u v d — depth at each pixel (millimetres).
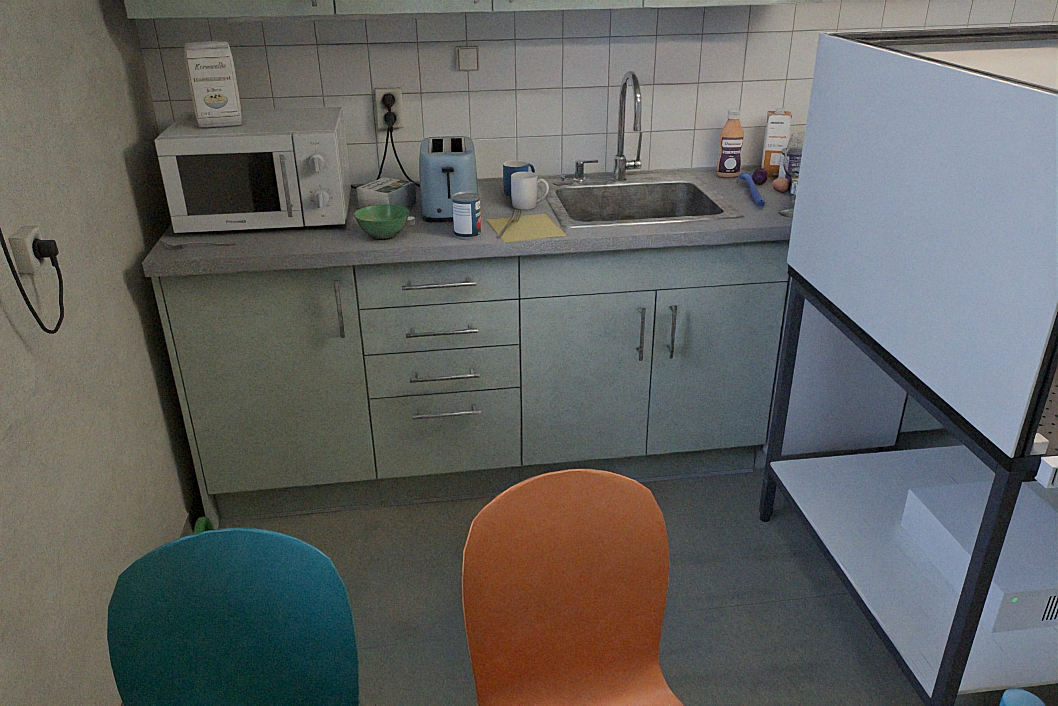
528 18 2589
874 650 2170
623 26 2639
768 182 2749
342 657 1312
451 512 2685
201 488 2517
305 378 2403
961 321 1555
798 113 2846
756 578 2407
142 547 2178
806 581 2395
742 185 2711
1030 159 1356
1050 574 1917
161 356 2444
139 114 2412
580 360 2505
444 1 2234
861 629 2234
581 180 2766
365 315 2343
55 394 1737
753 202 2559
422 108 2664
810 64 2777
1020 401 1417
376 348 2393
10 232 1598
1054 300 1325
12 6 1681
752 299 2495
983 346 1500
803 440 2747
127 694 1292
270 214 2321
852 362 2636
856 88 1864
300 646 1310
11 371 1562
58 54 1883
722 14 2666
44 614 1624
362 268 2280
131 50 2386
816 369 2629
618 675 1517
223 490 2531
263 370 2374
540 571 1412
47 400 1699
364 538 2577
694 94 2767
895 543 2194
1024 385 1404
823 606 2308
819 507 2328
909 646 1886
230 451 2475
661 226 2369
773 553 2500
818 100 2040
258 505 2649
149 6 2143
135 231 2300
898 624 1944
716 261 2422
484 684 1447
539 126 2741
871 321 1867
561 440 2624
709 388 2615
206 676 1313
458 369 2460
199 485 2512
